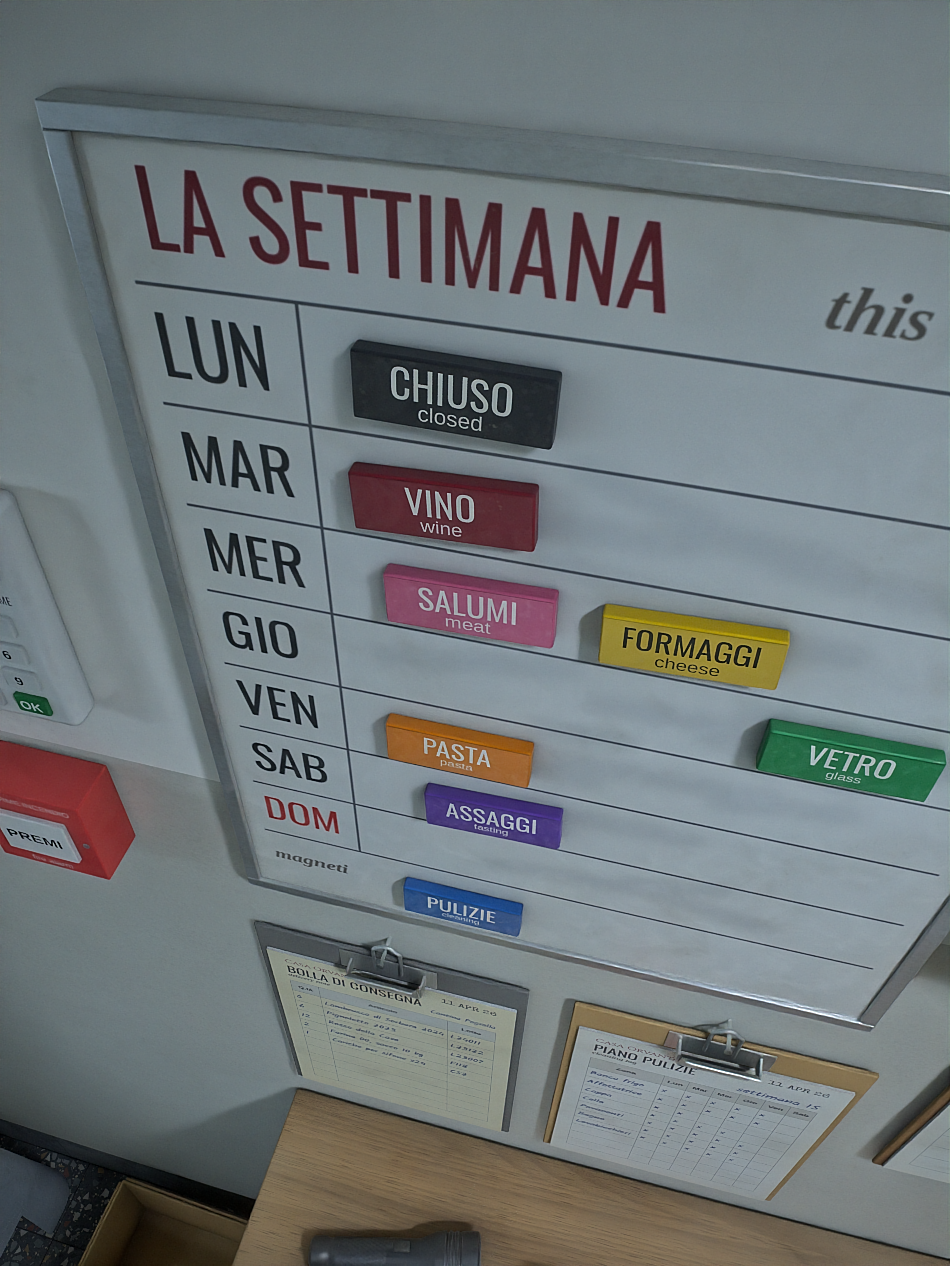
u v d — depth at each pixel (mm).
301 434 393
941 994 588
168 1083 1144
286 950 762
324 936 746
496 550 410
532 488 377
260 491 421
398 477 385
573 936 623
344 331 355
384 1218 926
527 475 379
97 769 637
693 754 470
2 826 648
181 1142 1336
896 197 274
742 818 495
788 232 291
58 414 436
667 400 341
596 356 336
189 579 473
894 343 307
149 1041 1047
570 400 351
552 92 293
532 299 328
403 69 299
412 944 718
